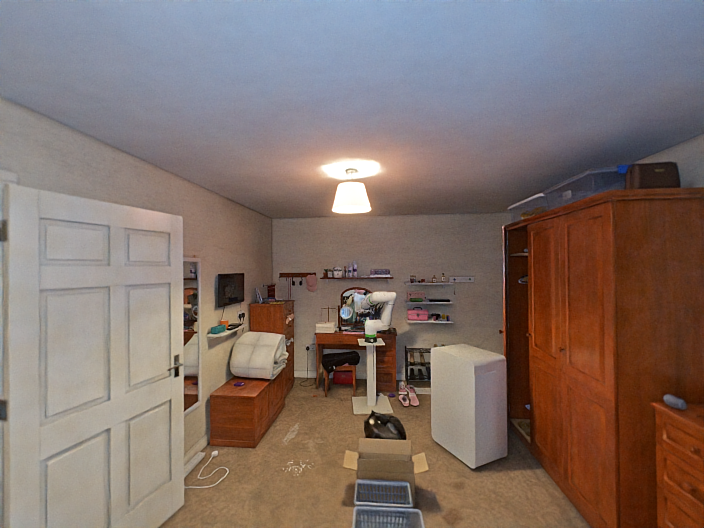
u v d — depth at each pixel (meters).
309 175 2.532
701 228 1.653
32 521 1.360
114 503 1.693
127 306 1.787
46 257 1.425
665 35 1.022
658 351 1.671
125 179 1.999
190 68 1.167
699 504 1.382
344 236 4.575
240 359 3.201
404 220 4.484
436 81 1.264
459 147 1.966
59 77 1.215
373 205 3.784
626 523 1.682
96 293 1.623
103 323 1.662
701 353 1.649
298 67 1.167
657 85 1.306
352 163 2.250
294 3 0.885
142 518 1.845
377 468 2.111
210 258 2.991
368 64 1.154
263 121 1.594
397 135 1.778
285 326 3.867
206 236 2.926
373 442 2.342
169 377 2.034
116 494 1.704
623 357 1.689
